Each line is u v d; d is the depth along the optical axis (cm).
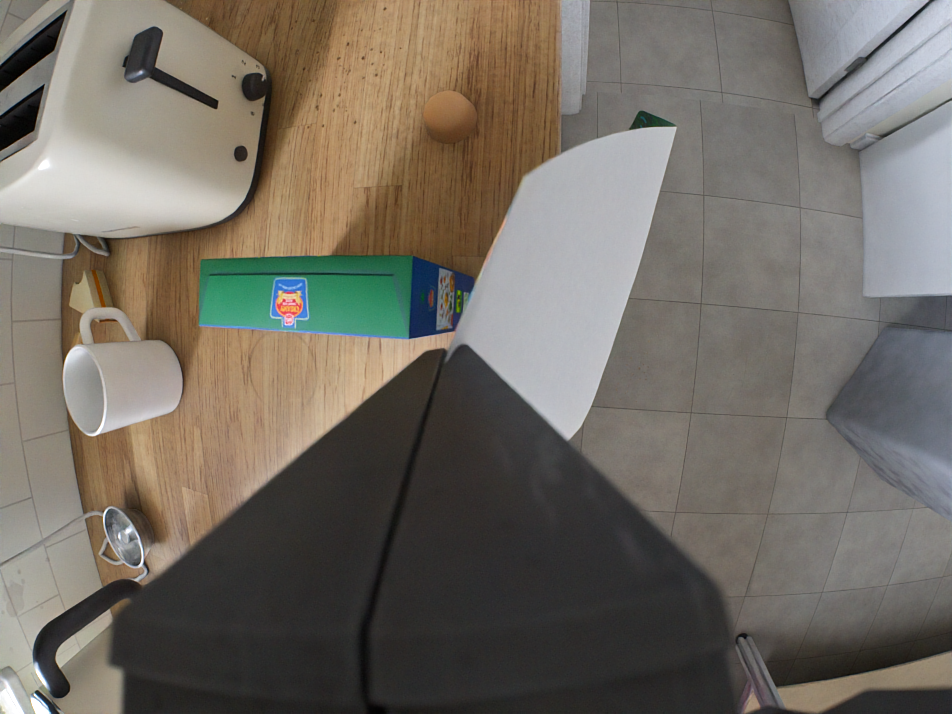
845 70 79.2
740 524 114.6
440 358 10.2
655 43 107.1
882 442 78.5
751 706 94.6
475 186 31.0
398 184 32.0
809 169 102.0
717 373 113.0
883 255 90.9
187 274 36.7
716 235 109.8
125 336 39.3
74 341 39.6
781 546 112.4
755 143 104.7
